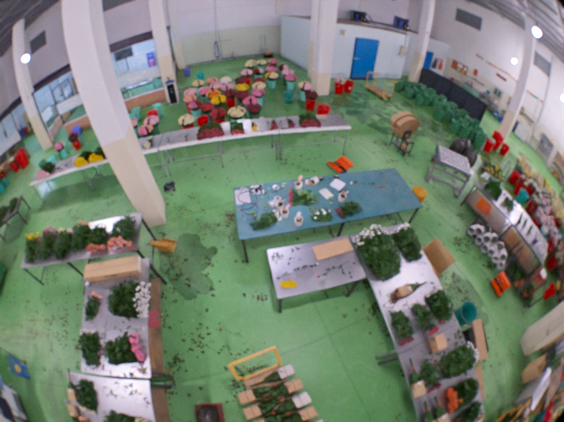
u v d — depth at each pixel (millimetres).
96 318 2425
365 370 2785
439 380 1931
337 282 2934
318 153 6086
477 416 1291
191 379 2689
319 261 3144
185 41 11089
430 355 2180
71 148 6835
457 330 2332
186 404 2421
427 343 2292
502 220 4325
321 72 8015
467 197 4865
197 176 5480
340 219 3647
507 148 6458
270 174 5512
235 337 3162
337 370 2821
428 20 8185
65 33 1462
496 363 2338
